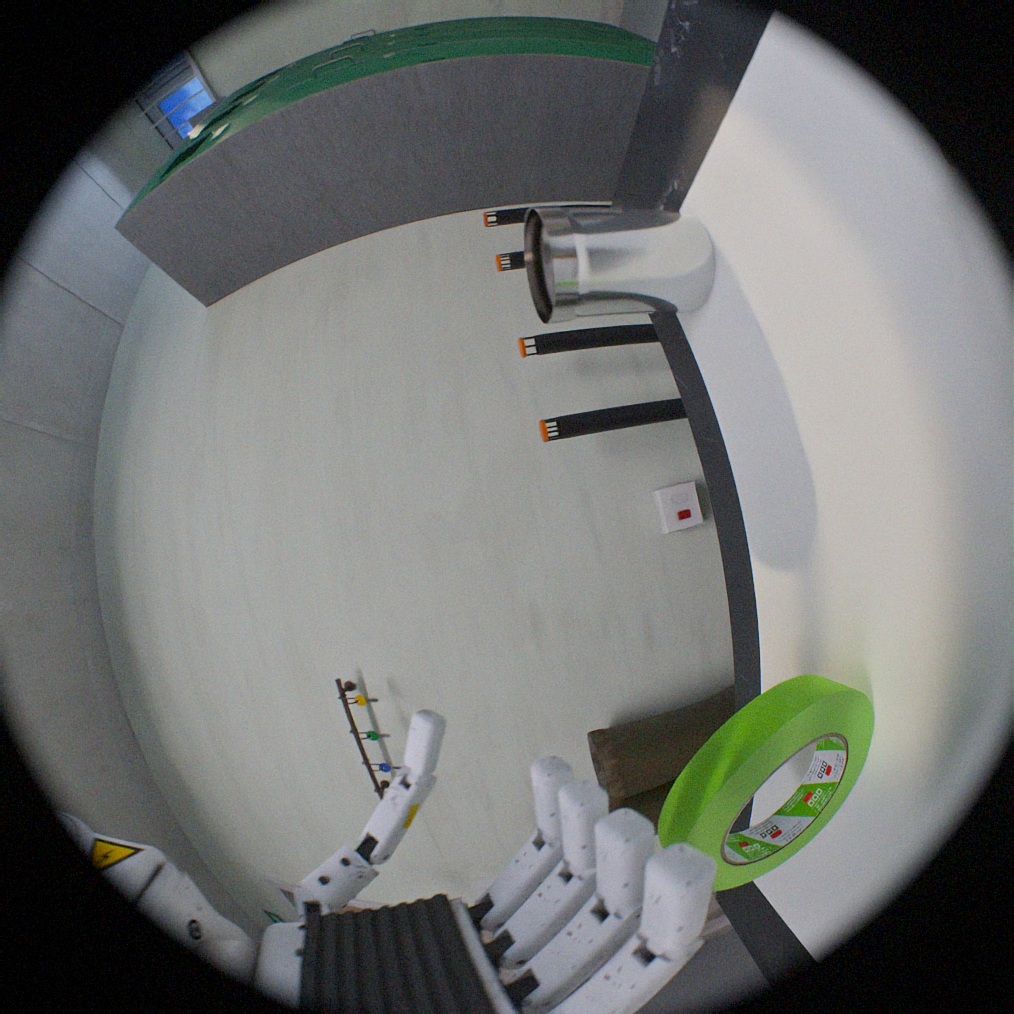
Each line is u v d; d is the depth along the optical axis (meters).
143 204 0.266
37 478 0.359
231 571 0.602
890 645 0.081
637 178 0.186
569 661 0.588
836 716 0.081
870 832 0.050
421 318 0.675
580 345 0.539
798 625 0.149
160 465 0.634
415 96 0.350
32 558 0.313
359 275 0.696
